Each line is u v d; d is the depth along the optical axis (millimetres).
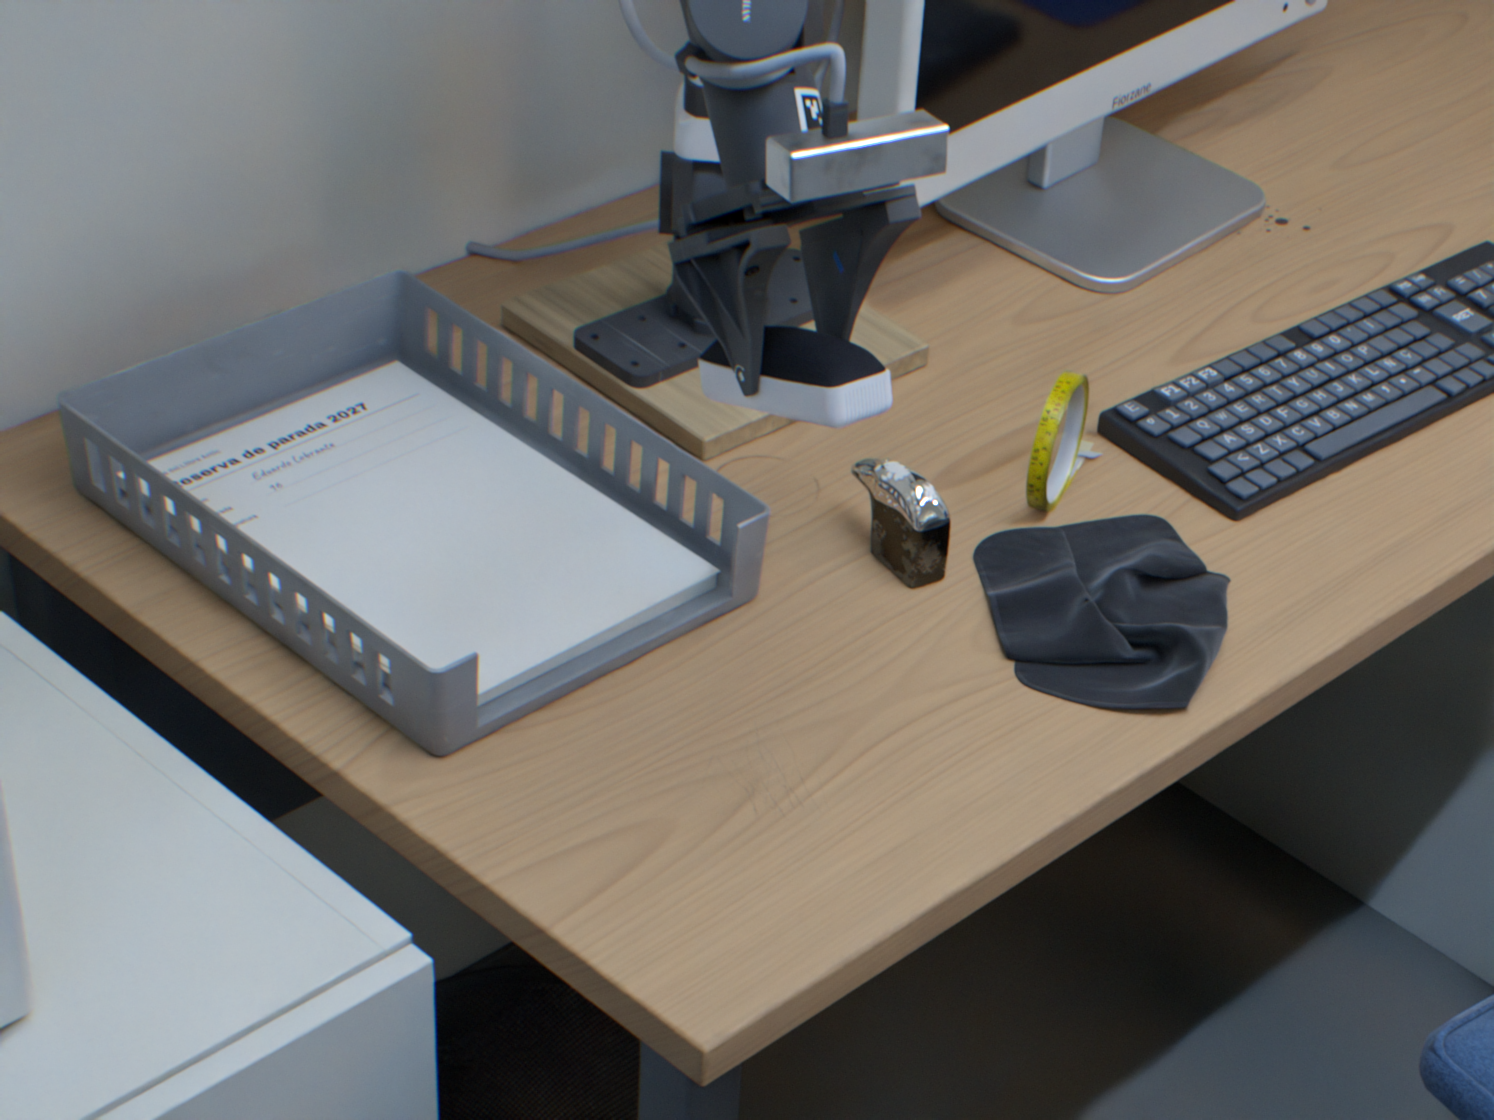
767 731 1679
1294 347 2053
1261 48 2450
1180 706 1743
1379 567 1897
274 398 1840
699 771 1644
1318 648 1820
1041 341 2045
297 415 1819
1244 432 1961
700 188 1846
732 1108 1594
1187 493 1929
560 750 1640
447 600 1702
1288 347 2048
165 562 1714
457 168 1974
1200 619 1811
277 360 1827
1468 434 2037
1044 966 2654
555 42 1984
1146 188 2211
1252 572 1872
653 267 2008
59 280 1768
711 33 1389
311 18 1813
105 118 1733
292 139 1851
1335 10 2528
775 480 1870
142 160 1770
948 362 2007
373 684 1622
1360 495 1958
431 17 1888
